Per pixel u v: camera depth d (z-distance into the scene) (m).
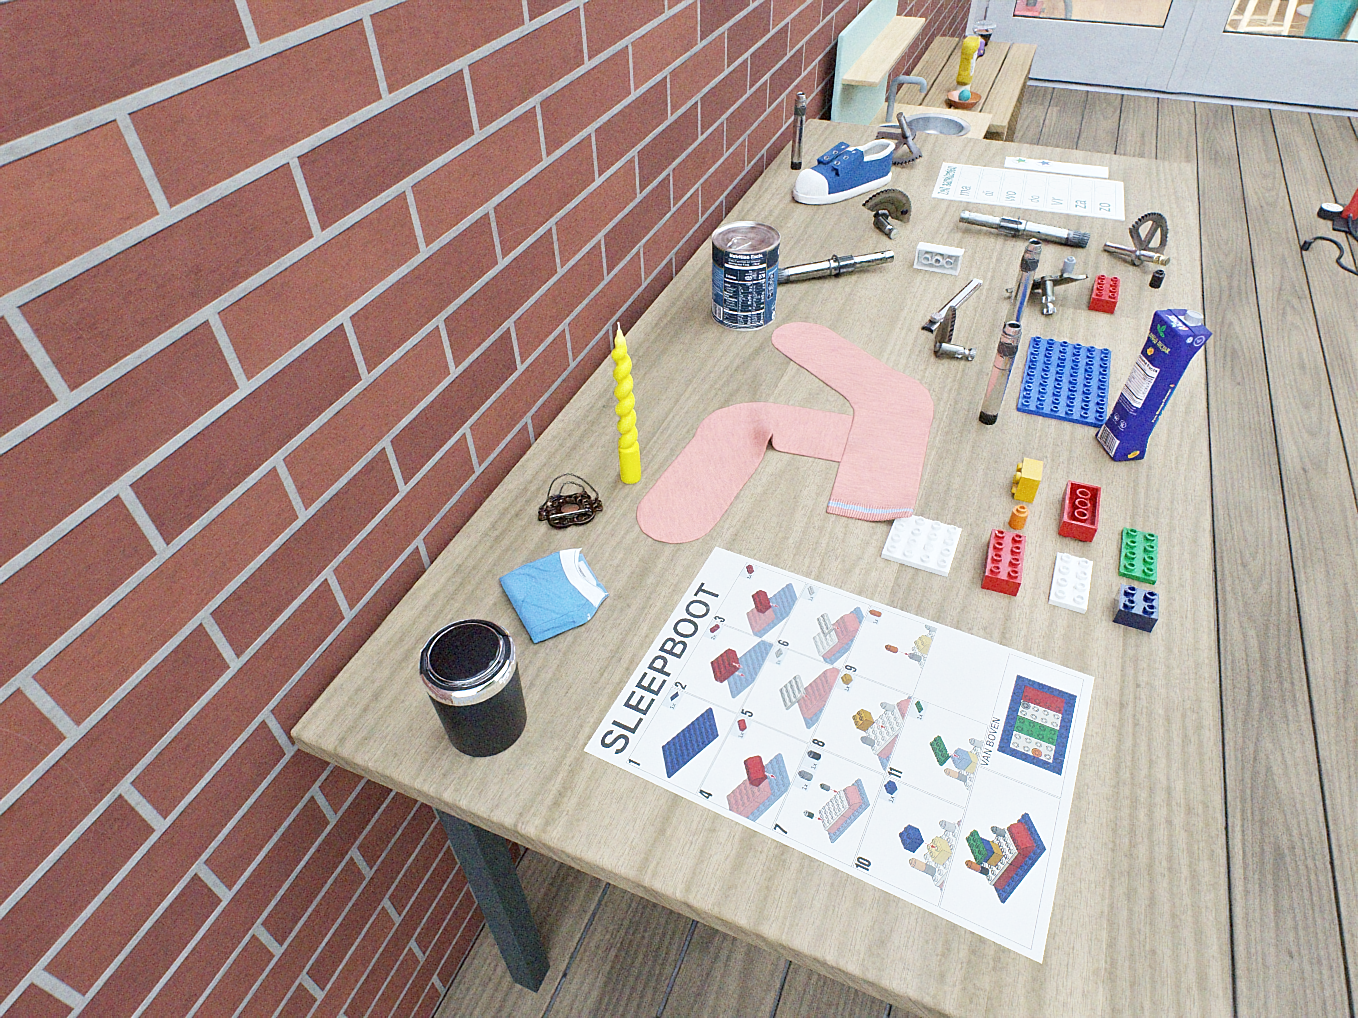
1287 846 1.332
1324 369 2.251
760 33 1.417
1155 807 0.635
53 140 0.455
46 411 0.488
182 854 0.673
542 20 0.838
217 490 0.615
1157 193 1.403
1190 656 0.733
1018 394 1.012
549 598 0.776
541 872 1.332
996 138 2.444
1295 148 3.322
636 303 1.225
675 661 0.742
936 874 0.602
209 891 0.713
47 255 0.467
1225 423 2.097
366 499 0.773
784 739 0.683
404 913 1.040
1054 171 1.473
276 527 0.678
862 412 0.989
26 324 0.466
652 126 1.127
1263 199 3.001
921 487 0.897
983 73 2.693
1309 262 2.668
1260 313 2.461
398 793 0.956
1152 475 0.902
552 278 0.984
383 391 0.757
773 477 0.915
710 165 1.358
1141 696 0.705
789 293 1.197
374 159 0.676
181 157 0.525
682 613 0.781
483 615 0.785
